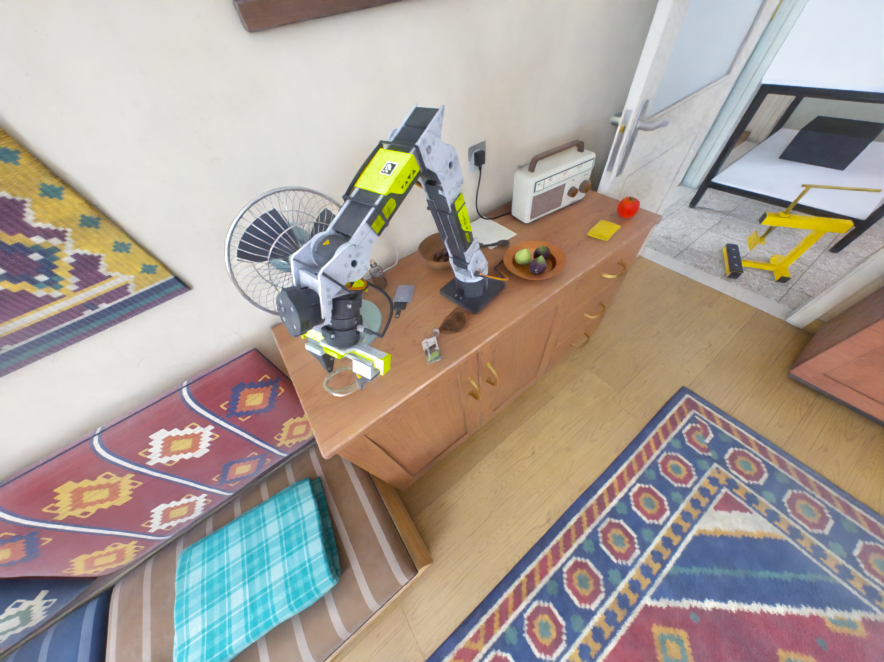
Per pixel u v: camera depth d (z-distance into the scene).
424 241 0.908
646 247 2.050
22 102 0.393
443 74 0.695
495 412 1.231
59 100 0.409
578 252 0.872
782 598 0.916
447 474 1.268
